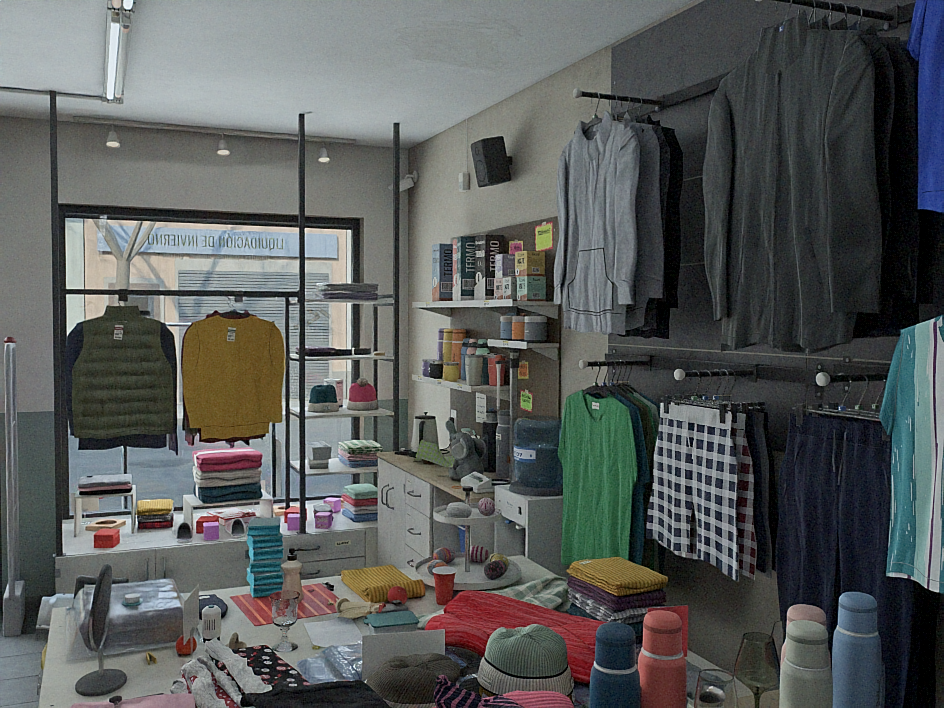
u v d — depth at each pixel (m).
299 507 4.874
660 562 3.030
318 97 4.410
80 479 4.885
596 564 2.637
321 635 2.586
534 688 1.930
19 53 3.683
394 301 5.016
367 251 5.701
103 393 4.626
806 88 2.021
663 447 2.783
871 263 1.885
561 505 3.555
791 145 2.058
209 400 4.852
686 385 3.083
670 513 2.762
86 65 3.858
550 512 3.537
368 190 5.688
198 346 4.819
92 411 4.610
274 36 3.440
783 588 2.336
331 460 5.303
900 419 1.831
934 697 2.042
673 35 3.129
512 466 3.999
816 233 1.999
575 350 3.799
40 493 5.014
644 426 3.002
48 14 3.198
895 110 1.948
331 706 1.624
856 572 2.105
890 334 2.096
